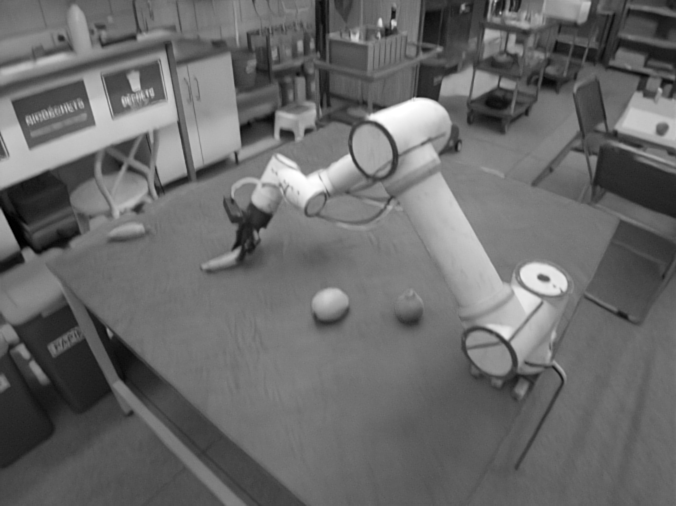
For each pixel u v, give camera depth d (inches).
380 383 38.51
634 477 61.89
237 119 129.22
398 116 31.03
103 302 45.78
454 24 197.90
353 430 34.96
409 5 137.73
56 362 61.71
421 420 35.69
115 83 66.63
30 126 59.30
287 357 40.62
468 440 34.29
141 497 59.52
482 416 35.96
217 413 35.93
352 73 96.09
